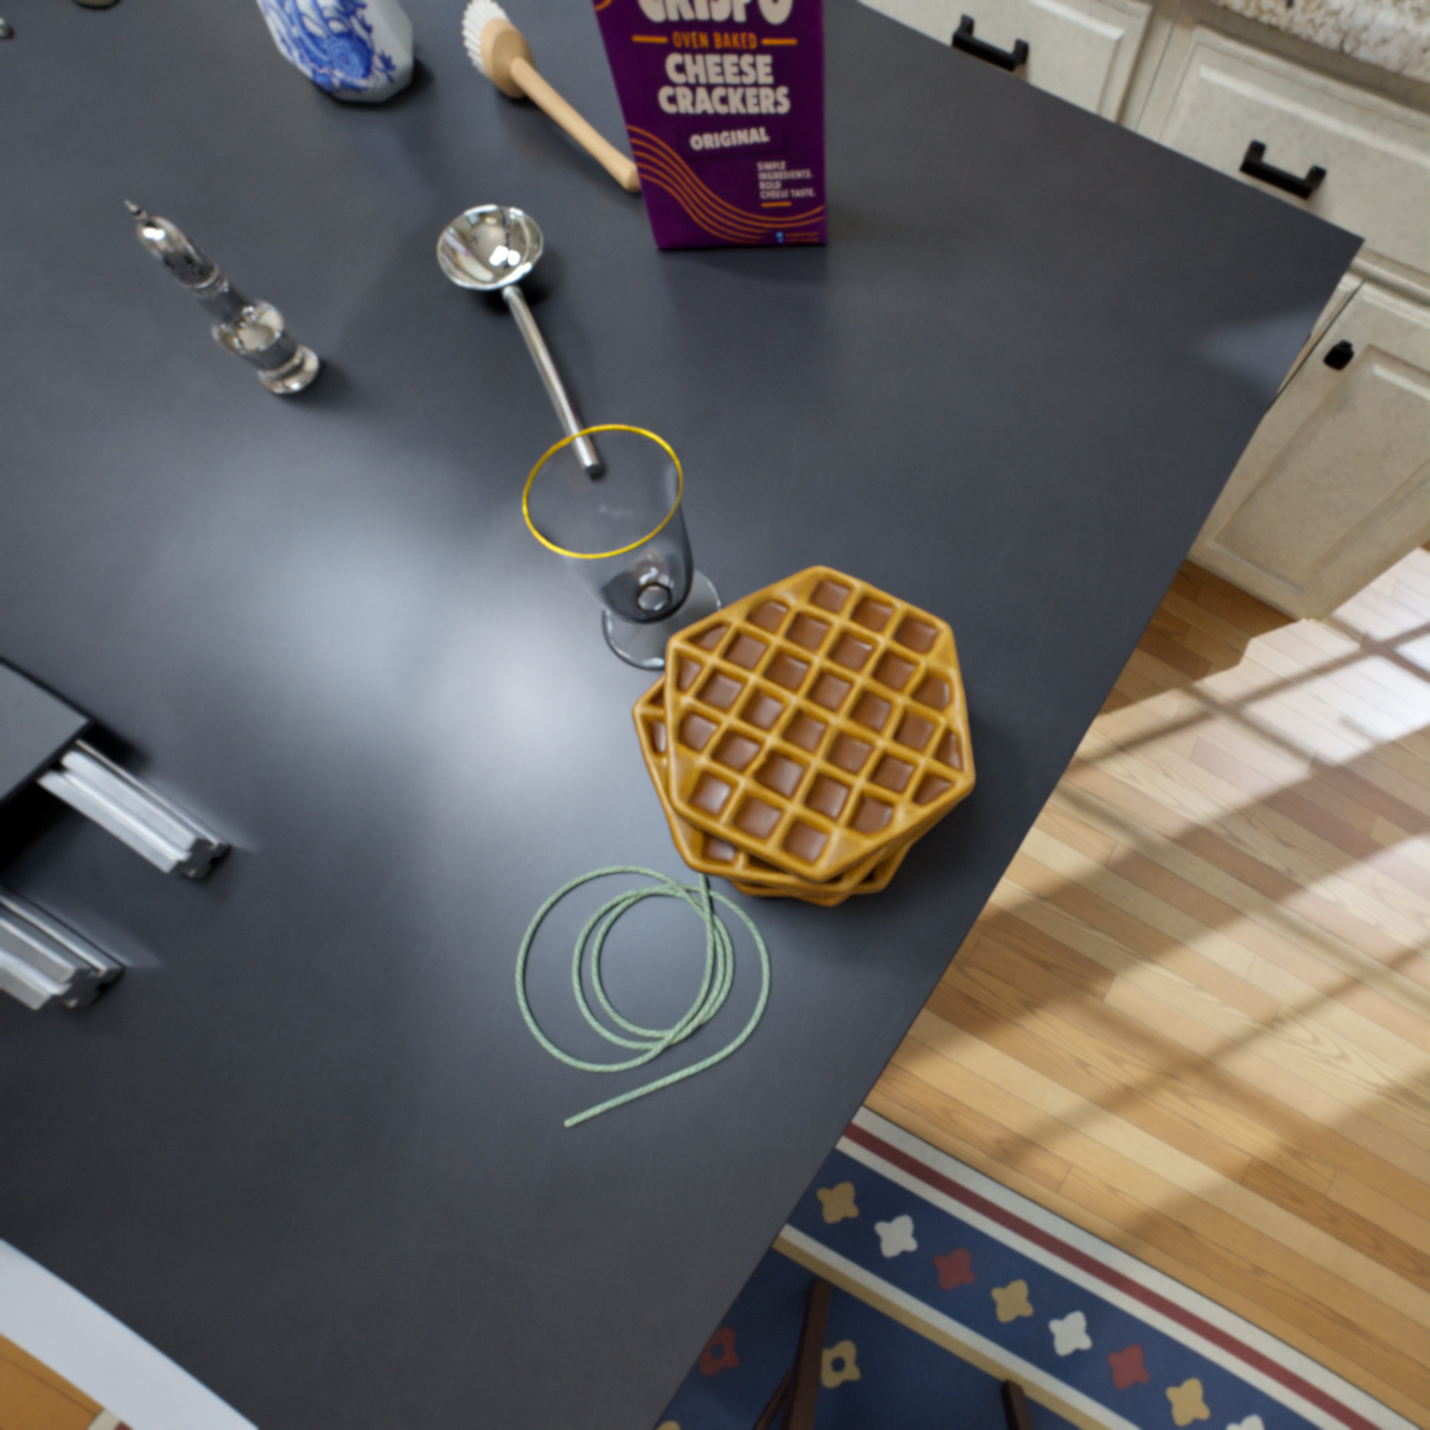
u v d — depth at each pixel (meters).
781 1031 0.470
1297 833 1.412
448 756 0.508
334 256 0.623
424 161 0.655
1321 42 0.689
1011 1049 1.298
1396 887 1.390
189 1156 0.437
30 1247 0.424
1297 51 0.726
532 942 0.479
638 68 0.497
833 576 0.441
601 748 0.513
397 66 0.656
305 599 0.536
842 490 0.571
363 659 0.525
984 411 0.595
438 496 0.562
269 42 0.681
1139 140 0.691
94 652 0.520
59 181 0.629
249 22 0.685
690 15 0.471
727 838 0.392
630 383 0.593
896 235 0.646
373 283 0.617
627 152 0.666
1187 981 1.335
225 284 0.515
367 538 0.551
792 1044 0.469
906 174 0.668
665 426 0.583
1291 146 0.769
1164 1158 1.256
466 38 0.696
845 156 0.672
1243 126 0.775
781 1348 1.157
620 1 0.465
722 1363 1.148
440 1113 0.449
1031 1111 1.272
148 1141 0.439
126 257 0.613
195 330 0.597
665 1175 0.446
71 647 0.521
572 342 0.604
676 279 0.625
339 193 0.642
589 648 0.532
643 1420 0.410
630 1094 0.453
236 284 0.611
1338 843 1.409
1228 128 0.783
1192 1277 1.206
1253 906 1.373
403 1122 0.447
